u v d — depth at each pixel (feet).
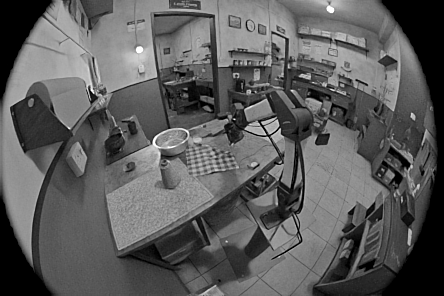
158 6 3.073
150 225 1.361
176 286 1.807
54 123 0.419
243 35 6.152
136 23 3.050
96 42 2.498
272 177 4.104
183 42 11.673
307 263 2.376
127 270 0.948
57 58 0.604
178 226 1.402
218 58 6.123
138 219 1.408
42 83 0.245
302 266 2.352
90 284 0.292
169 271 2.232
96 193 1.413
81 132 1.538
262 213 1.620
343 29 4.907
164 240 2.348
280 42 11.150
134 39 3.435
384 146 3.473
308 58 9.403
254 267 2.642
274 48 11.648
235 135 2.279
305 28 7.535
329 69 8.558
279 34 7.655
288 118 1.006
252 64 7.237
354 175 4.575
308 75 10.670
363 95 6.645
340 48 6.423
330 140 7.191
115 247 1.046
